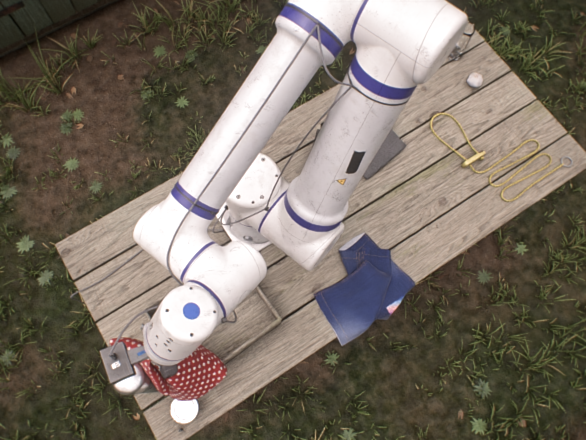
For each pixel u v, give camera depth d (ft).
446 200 5.196
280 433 6.723
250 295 4.833
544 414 6.846
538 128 5.470
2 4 7.482
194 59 8.496
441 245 5.046
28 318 7.137
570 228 7.671
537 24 8.820
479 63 5.716
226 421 6.757
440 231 5.091
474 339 7.140
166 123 8.113
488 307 7.283
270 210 4.174
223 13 8.561
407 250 5.025
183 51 8.543
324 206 3.786
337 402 6.849
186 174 3.072
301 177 3.816
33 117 8.114
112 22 8.701
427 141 5.402
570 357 7.028
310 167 3.648
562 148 5.399
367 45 2.835
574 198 7.826
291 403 6.839
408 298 7.305
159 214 3.125
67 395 6.825
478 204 5.187
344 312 4.806
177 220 3.066
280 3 8.814
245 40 8.629
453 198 5.204
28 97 8.050
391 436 6.732
